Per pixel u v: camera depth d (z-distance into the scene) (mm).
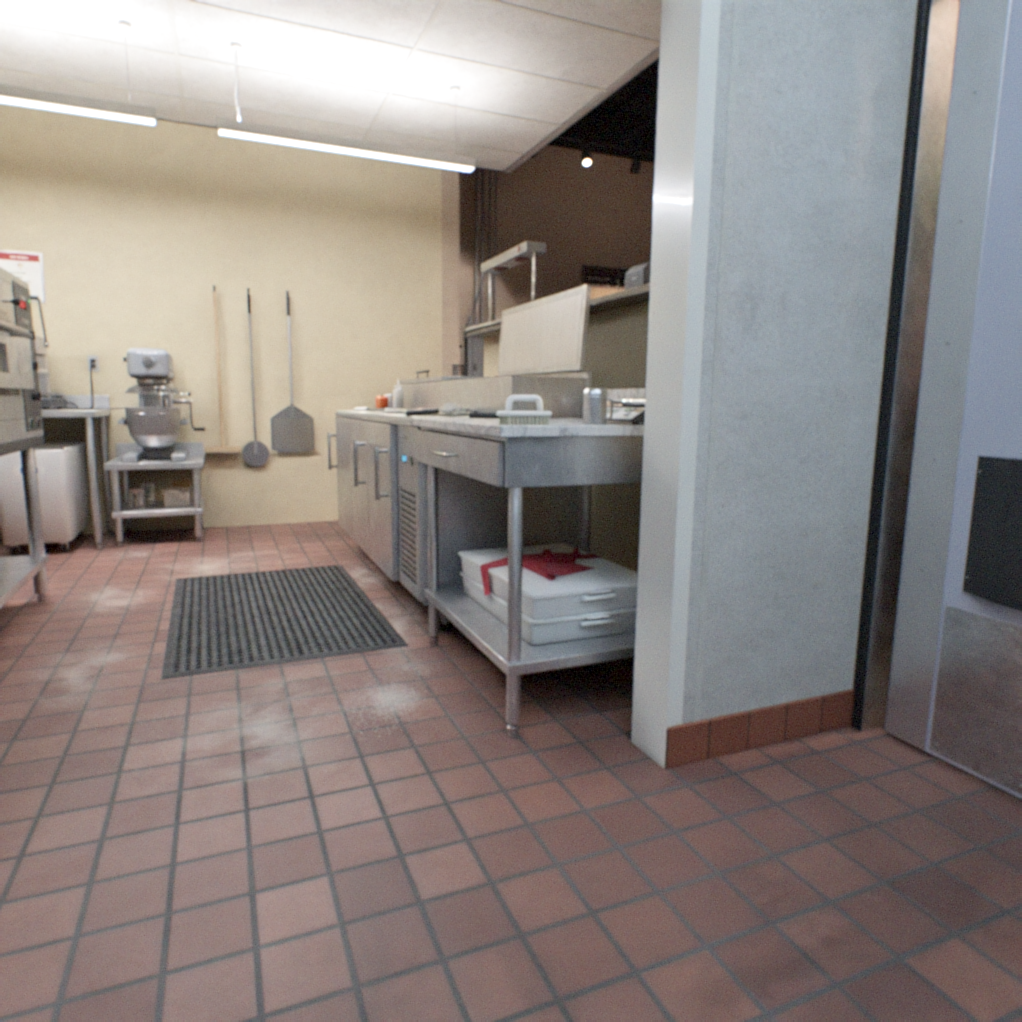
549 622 2124
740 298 1737
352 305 5463
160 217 4868
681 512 1762
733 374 1764
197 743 1976
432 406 3890
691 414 1729
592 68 3981
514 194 8918
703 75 1601
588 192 9313
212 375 5147
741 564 1869
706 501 1788
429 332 5735
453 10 3406
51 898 1359
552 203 9137
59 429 4822
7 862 1462
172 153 4839
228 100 4463
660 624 1848
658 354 1795
